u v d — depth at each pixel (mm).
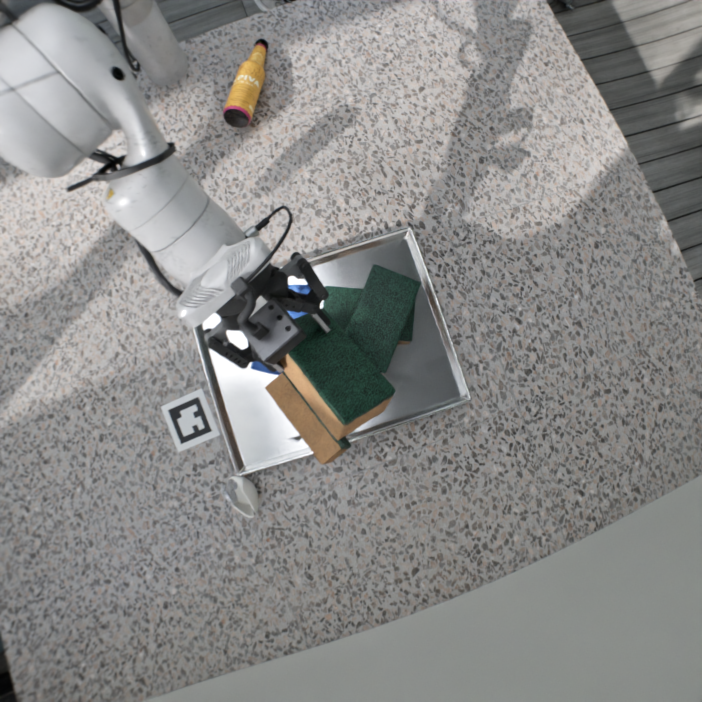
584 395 656
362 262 675
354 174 691
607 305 670
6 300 671
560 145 698
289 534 635
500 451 647
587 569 547
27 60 182
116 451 646
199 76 713
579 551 601
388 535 635
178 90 710
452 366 657
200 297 284
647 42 1559
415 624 588
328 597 625
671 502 607
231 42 720
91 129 215
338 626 619
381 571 629
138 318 667
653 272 676
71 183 692
